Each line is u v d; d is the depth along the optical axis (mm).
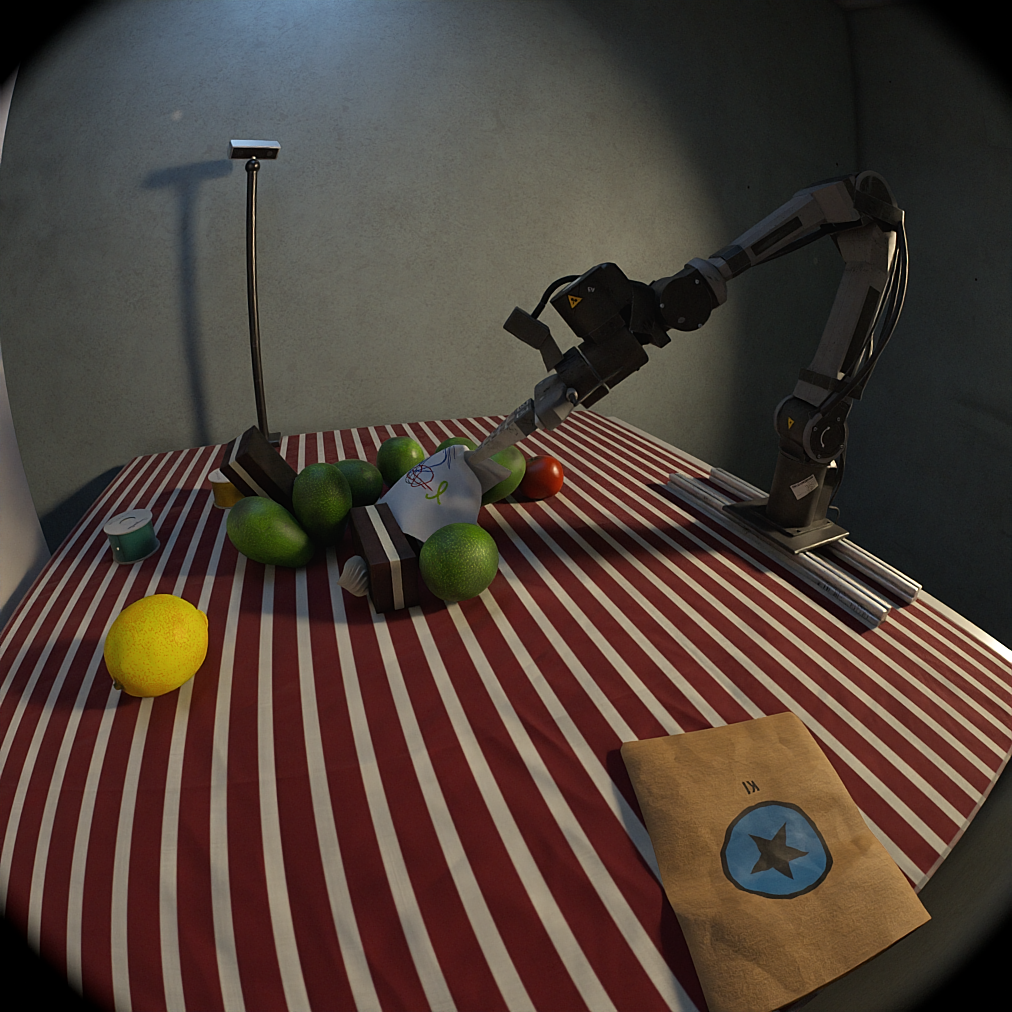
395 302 915
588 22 766
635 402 1233
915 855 183
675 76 890
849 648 379
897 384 1331
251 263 705
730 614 436
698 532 589
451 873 216
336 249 826
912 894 151
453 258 921
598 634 413
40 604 367
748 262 425
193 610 326
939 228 1017
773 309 1298
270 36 576
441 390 1028
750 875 202
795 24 896
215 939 153
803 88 1012
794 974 134
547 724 321
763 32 887
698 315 442
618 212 1004
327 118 705
